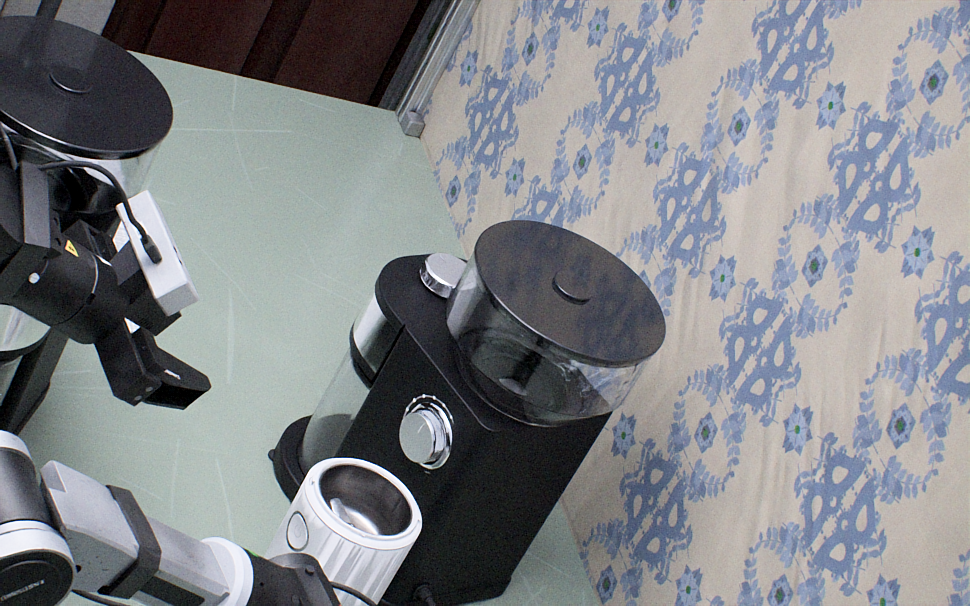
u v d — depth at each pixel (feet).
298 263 7.453
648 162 6.977
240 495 6.503
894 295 5.856
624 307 6.108
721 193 6.610
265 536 6.419
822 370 6.062
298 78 9.837
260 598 4.800
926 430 5.660
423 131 8.326
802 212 6.257
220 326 7.038
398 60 9.966
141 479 6.381
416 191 8.068
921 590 5.575
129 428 6.517
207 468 6.529
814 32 6.348
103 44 6.004
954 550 5.497
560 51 7.558
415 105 8.348
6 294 5.233
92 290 5.365
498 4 7.991
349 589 5.189
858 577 5.790
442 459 6.108
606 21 7.334
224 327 7.043
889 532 5.716
